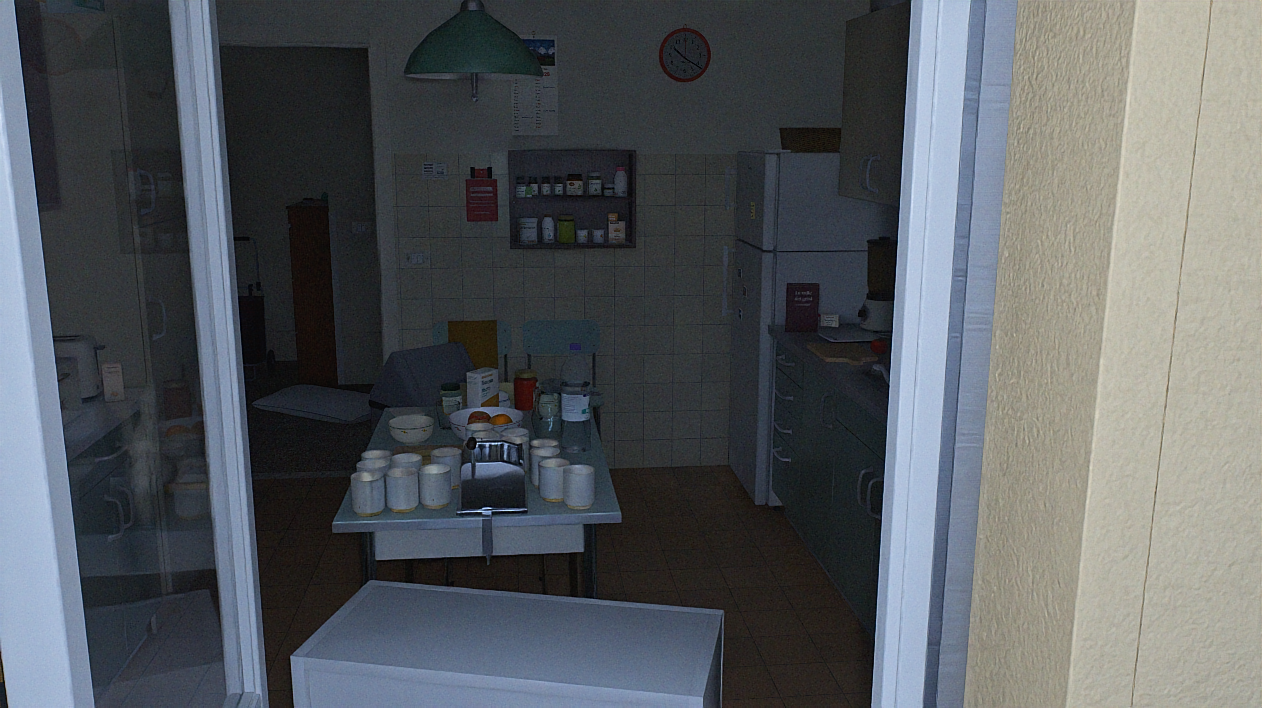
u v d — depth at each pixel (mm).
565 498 2655
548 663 1920
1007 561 836
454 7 4941
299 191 7487
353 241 6820
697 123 5175
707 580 4128
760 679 3382
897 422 920
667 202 5236
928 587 955
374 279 6885
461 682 1888
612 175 5150
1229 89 667
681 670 1897
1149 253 685
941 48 854
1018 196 806
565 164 5114
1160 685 755
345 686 1956
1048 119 759
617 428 5453
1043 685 783
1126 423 708
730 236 5306
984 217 833
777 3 5096
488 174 5075
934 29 850
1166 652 749
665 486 5223
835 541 3856
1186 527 730
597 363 5369
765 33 5120
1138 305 691
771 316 4666
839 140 4748
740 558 4343
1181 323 697
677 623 2078
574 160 5115
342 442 5942
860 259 4651
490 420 3230
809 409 4164
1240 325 702
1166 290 691
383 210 5084
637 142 5163
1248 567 742
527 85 5033
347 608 2138
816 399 4064
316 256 6847
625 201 5044
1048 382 766
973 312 849
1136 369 701
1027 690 807
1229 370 708
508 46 2780
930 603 931
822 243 4617
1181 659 752
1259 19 660
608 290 5297
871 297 4483
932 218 883
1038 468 784
